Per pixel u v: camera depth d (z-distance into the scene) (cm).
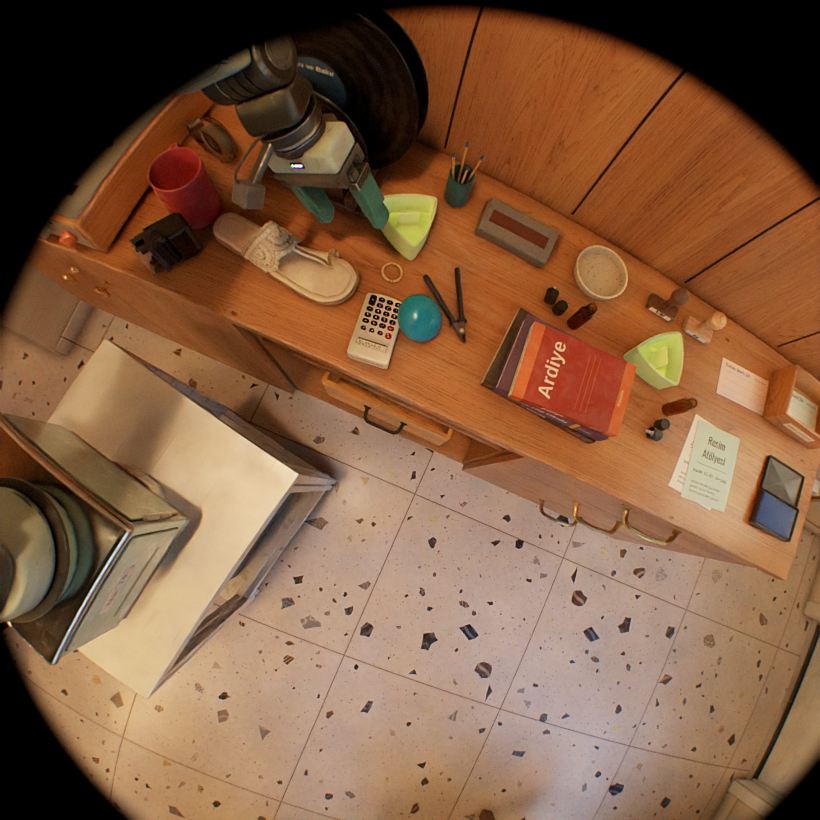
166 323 91.3
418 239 64.0
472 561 143.9
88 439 62.6
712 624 160.2
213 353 107.0
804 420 76.2
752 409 74.7
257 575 118.6
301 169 40.4
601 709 150.4
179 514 57.4
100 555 41.5
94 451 54.5
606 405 61.7
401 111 46.5
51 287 102.8
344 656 135.3
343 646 135.4
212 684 127.5
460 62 48.4
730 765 160.9
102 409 63.1
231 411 120.4
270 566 119.3
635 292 71.2
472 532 144.2
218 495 66.1
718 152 45.8
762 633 164.9
